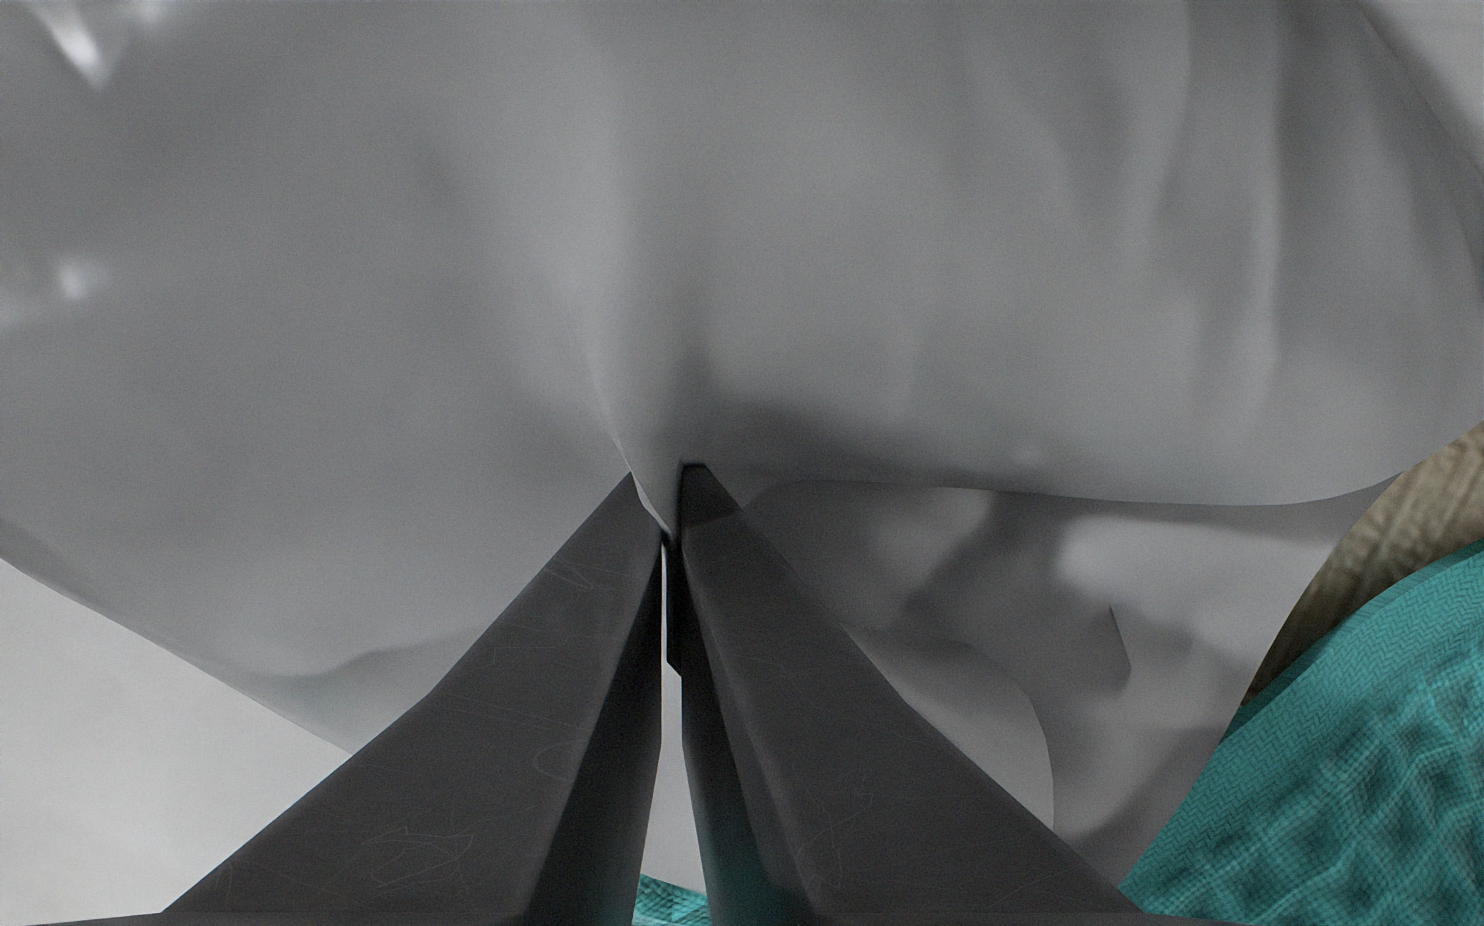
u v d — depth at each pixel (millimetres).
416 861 77
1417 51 153
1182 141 103
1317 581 176
